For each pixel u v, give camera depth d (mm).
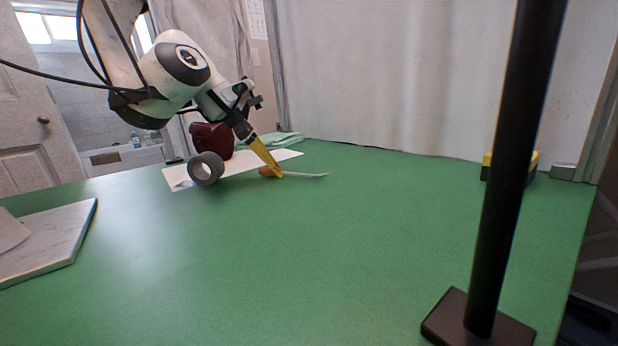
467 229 311
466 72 522
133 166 2764
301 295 237
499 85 474
